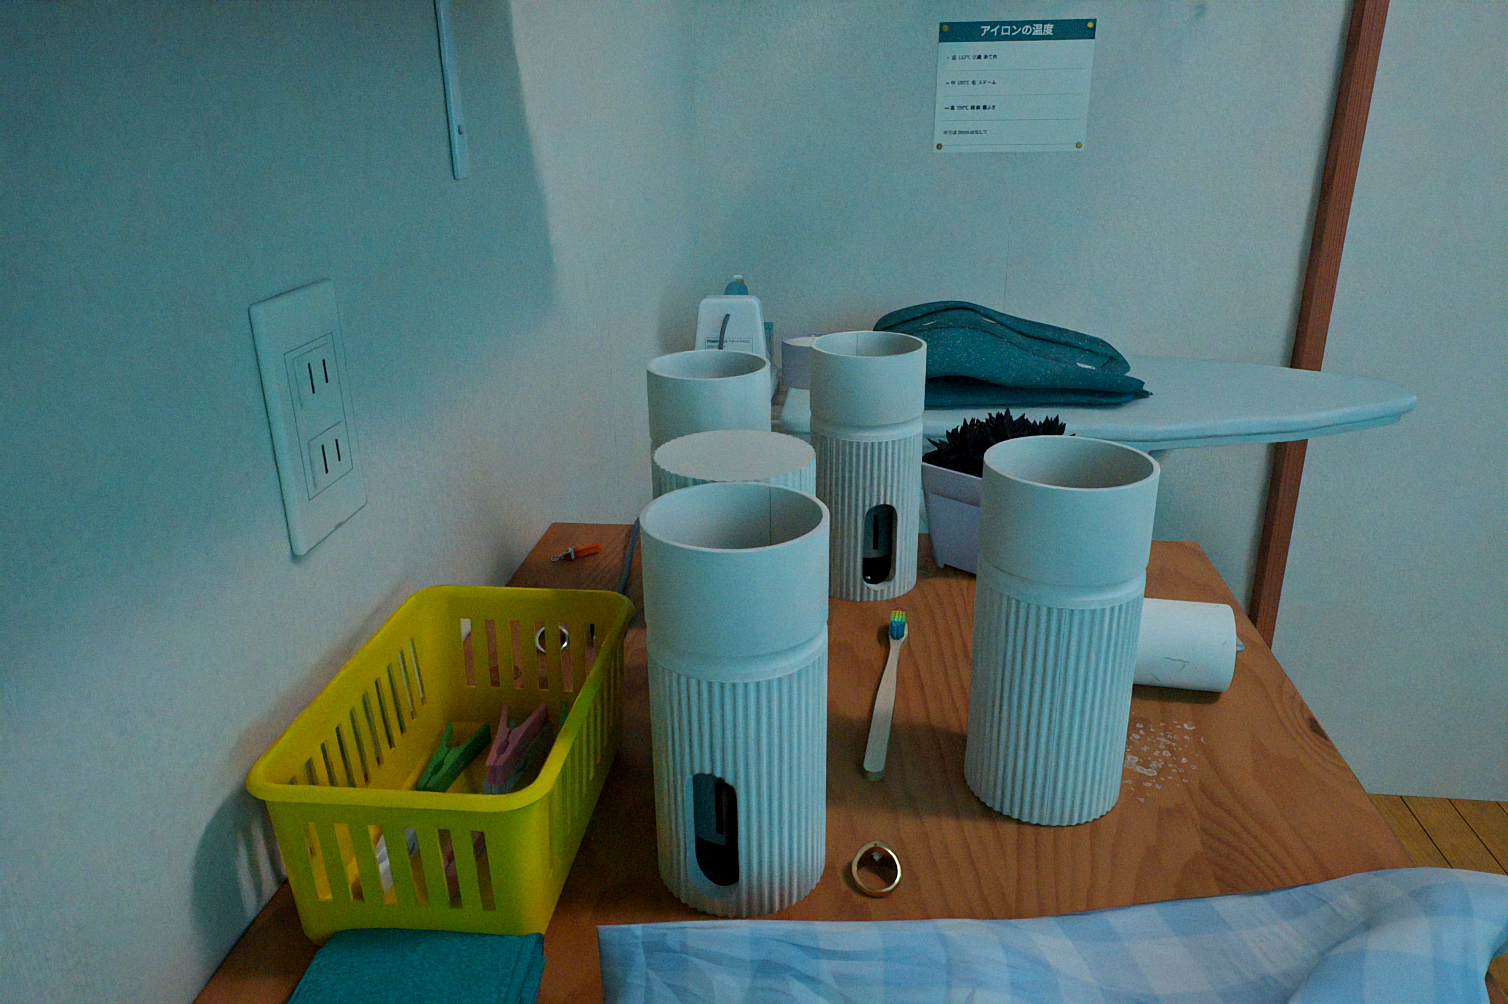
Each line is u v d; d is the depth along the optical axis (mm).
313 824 487
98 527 393
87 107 383
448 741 602
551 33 905
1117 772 554
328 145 547
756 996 413
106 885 403
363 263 586
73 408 379
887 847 514
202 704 456
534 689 618
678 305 1508
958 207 1606
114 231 397
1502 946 452
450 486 714
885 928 421
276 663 511
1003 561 515
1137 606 521
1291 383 1394
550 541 894
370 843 446
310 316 520
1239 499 1719
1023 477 560
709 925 415
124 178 402
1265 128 1526
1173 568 831
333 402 543
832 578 787
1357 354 1621
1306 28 1478
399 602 642
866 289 1663
